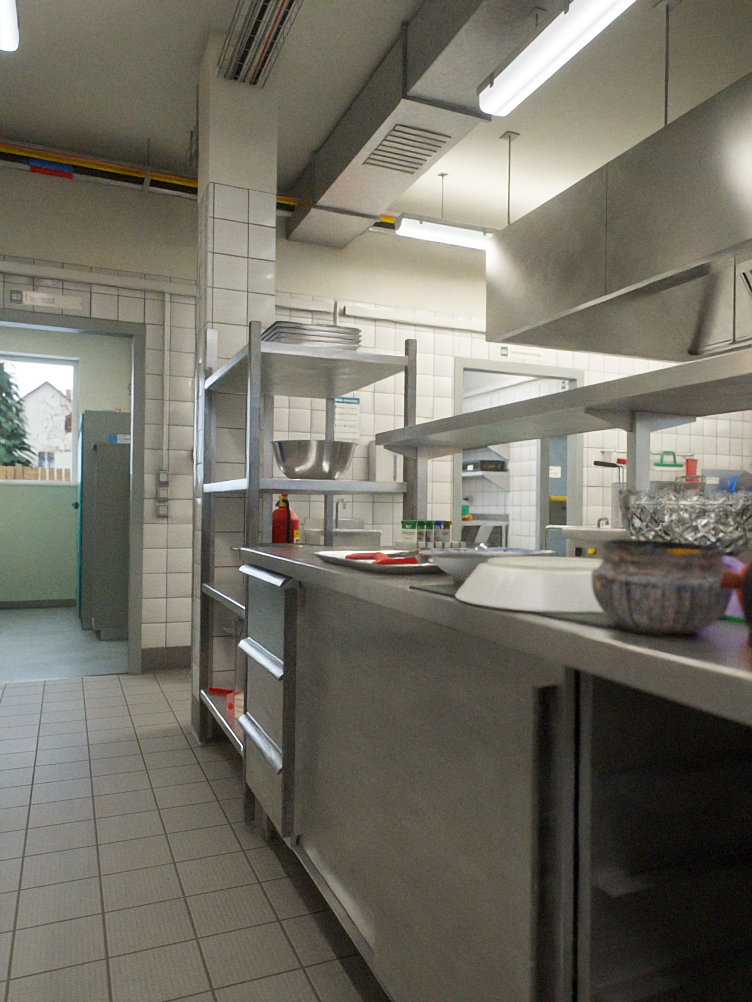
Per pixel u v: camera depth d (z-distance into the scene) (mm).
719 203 2653
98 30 3220
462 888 1051
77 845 2219
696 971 875
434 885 1130
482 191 4788
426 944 1152
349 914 1515
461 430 1982
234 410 3240
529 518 7416
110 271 4400
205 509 3125
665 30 3173
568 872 845
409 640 1224
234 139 3240
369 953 1396
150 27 3194
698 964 889
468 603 1006
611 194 3181
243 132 3256
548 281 3590
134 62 3447
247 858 2148
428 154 3633
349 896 1517
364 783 1450
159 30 3213
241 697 2690
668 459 6120
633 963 855
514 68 2601
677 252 2831
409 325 5180
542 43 2449
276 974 1620
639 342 4548
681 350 4682
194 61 3432
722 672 609
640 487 1538
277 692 1967
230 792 2639
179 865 2102
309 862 1748
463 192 4806
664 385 1275
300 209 4527
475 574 1029
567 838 844
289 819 1812
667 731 876
